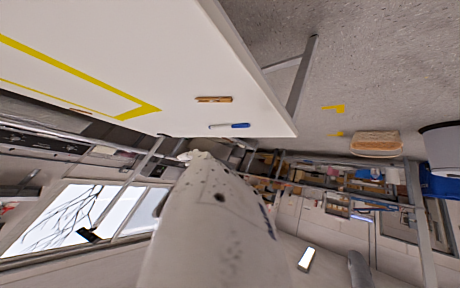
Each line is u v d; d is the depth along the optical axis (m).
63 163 1.126
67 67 0.252
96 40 0.173
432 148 0.970
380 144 1.394
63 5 0.136
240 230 0.053
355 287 2.121
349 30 0.543
